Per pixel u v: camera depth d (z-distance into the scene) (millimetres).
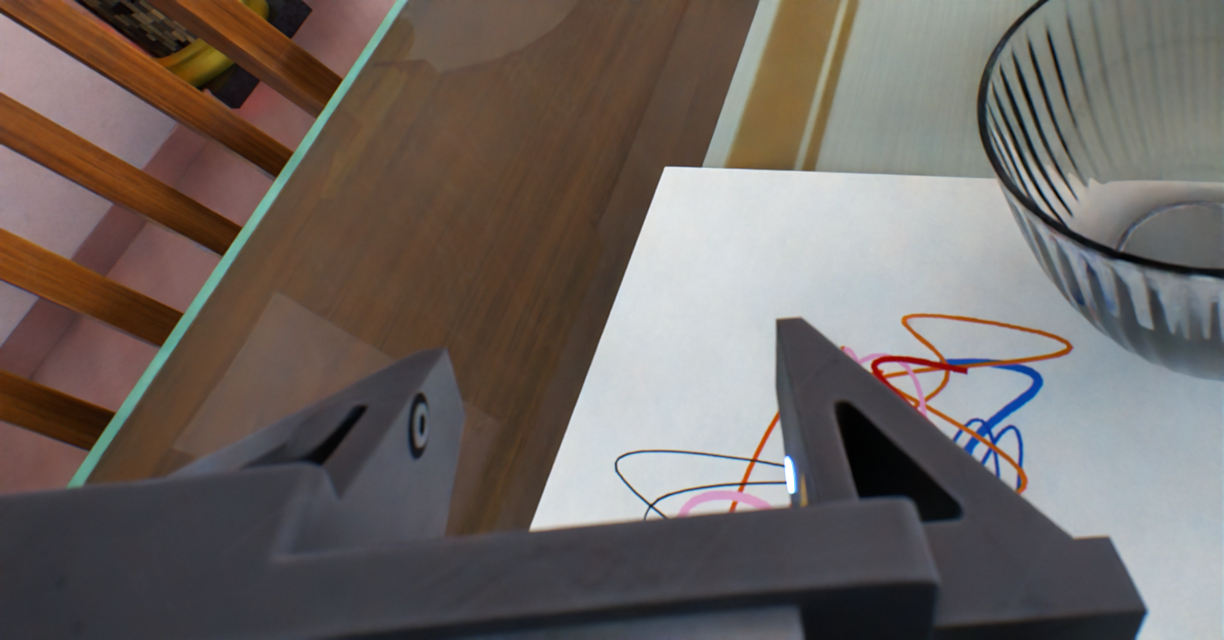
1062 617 91
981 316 250
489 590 71
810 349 124
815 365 121
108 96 2018
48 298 617
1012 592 93
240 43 736
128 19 2088
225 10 730
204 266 1816
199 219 702
